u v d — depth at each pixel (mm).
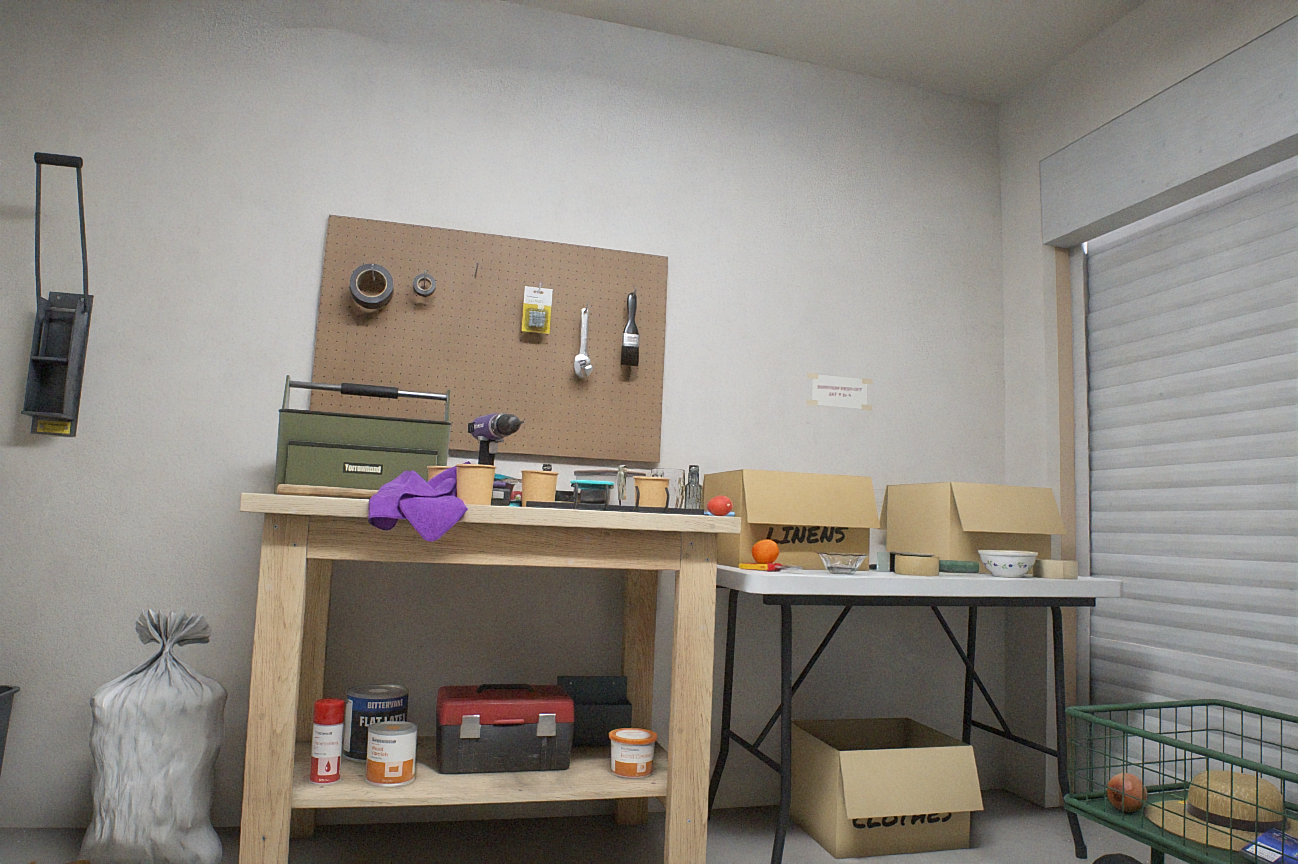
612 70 2554
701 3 2455
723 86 2652
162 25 2206
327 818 2118
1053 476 2602
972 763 2142
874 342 2703
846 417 2646
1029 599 2108
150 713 1761
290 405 2202
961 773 2123
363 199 2309
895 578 1944
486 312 2344
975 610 2534
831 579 1900
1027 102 2792
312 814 2027
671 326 2518
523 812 2254
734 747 2434
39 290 2007
